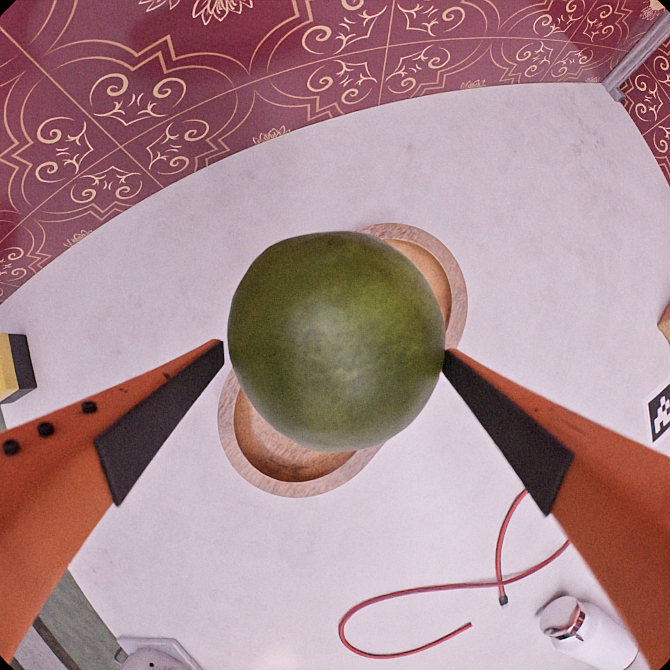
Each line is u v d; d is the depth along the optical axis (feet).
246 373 0.302
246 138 0.956
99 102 0.534
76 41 0.344
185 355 0.284
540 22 0.644
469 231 0.985
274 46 0.621
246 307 0.291
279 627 0.917
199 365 0.282
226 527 0.943
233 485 0.950
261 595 0.927
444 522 0.937
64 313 0.986
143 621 0.915
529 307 0.971
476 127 1.007
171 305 0.982
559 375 0.958
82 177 0.733
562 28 0.663
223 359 0.353
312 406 0.276
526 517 0.933
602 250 0.979
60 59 0.358
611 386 0.953
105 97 0.531
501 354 0.964
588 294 0.971
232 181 1.002
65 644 3.388
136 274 0.989
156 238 0.994
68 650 3.376
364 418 0.284
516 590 0.914
